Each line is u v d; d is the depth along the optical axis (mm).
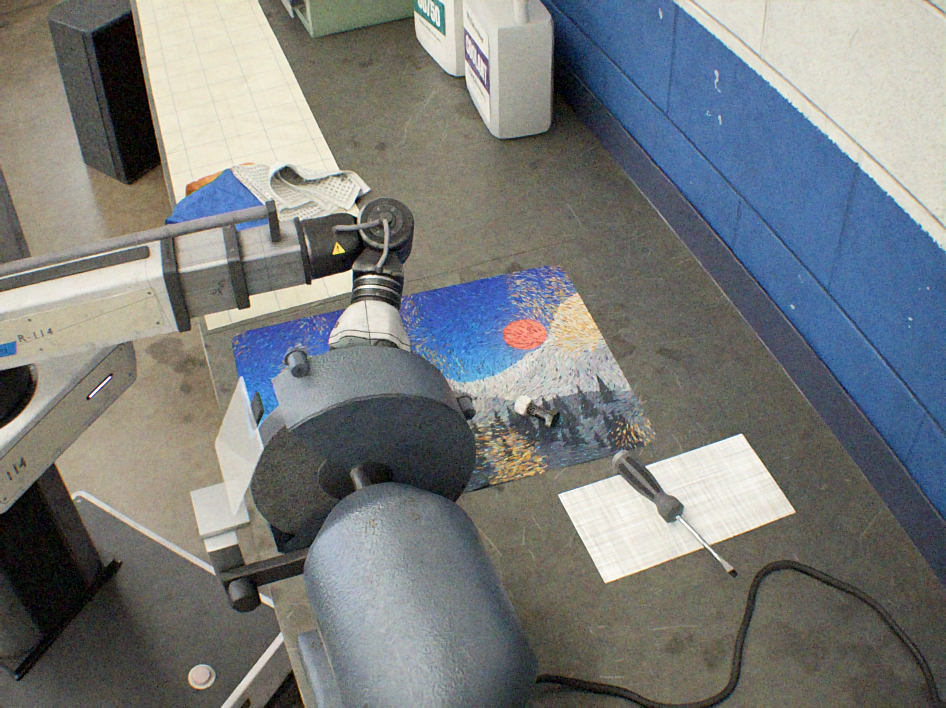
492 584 824
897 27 931
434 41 1878
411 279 1471
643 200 1592
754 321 1372
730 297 1421
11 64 3851
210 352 1377
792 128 1171
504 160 1675
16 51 3934
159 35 2057
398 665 747
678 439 1250
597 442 1249
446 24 1798
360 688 761
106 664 1704
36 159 3315
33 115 3533
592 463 1228
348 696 776
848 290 1152
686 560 1125
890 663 1015
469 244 1523
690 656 1039
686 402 1292
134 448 2395
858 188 1079
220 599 1806
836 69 1053
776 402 1288
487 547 1147
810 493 1183
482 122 1759
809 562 1115
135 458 2373
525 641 798
